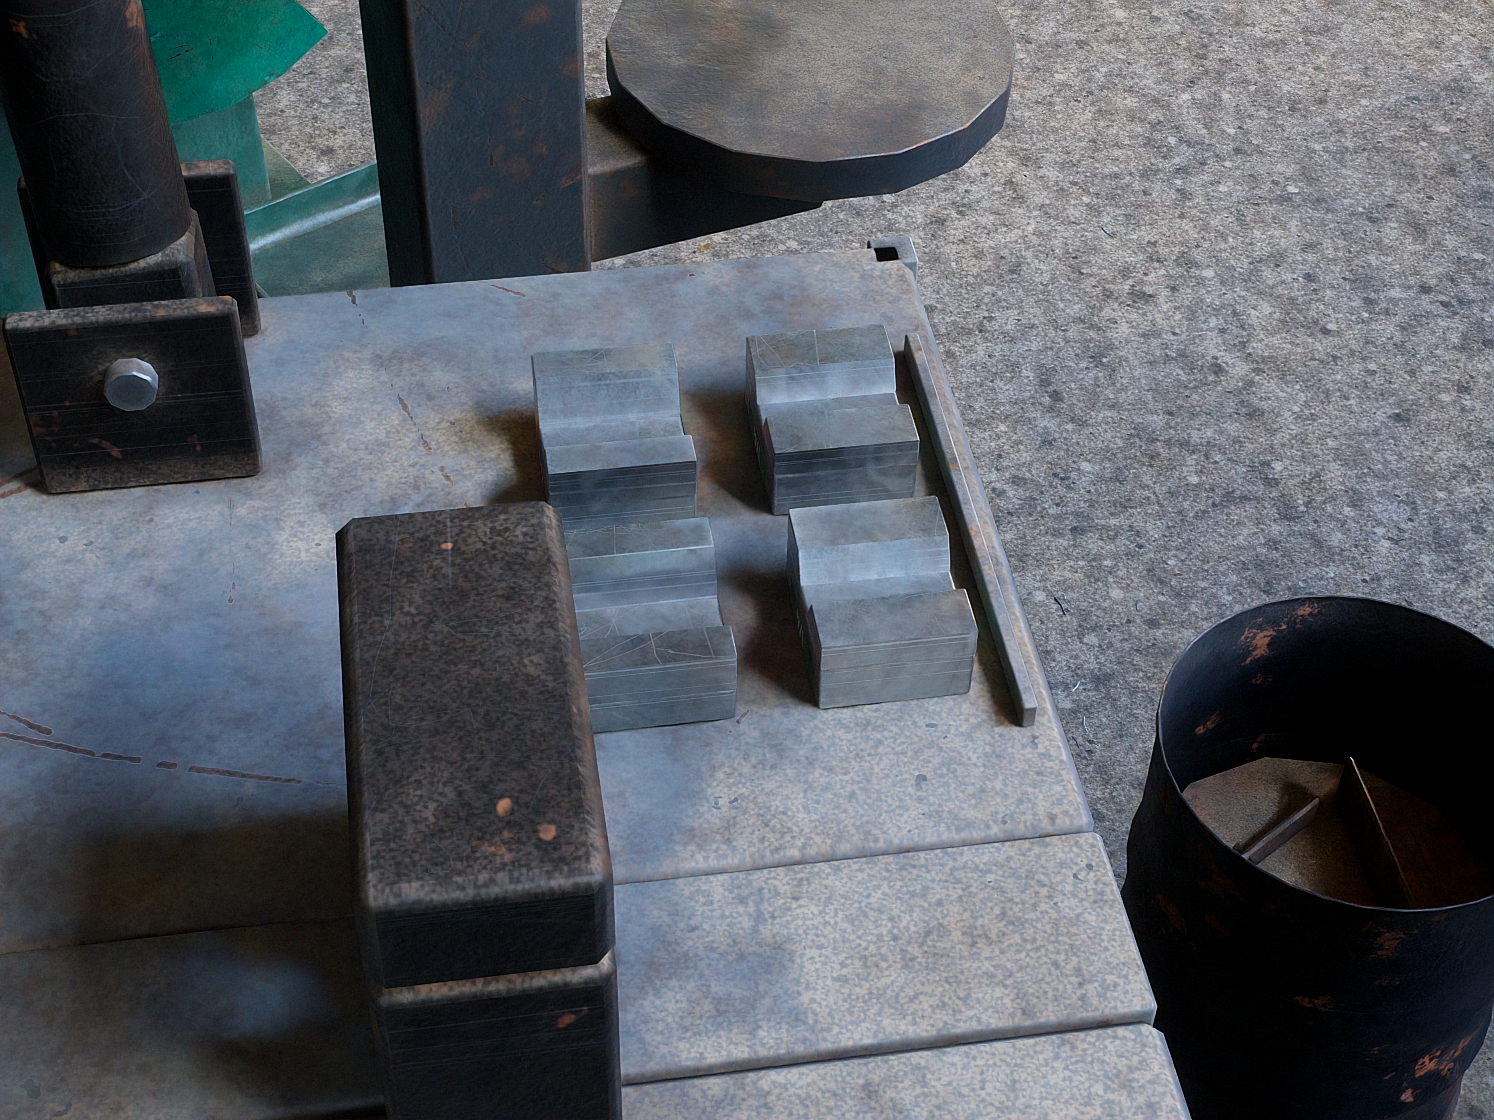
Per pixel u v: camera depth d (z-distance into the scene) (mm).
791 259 737
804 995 542
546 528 499
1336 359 1917
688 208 981
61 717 598
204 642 617
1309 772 1296
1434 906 1213
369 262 1329
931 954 551
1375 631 1236
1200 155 2116
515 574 489
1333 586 1733
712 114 941
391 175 951
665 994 542
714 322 714
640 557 610
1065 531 1770
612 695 588
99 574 634
